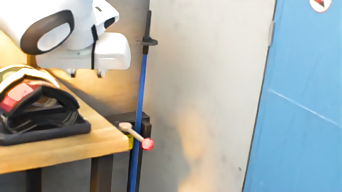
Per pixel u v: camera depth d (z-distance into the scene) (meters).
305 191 1.314
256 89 1.450
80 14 1.034
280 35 1.325
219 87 1.573
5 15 0.996
